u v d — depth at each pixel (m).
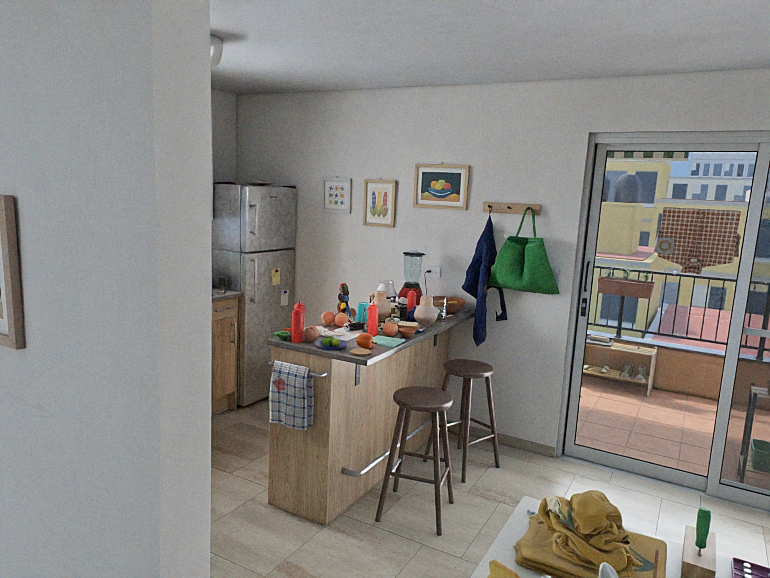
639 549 1.553
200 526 1.129
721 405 3.408
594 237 3.662
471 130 3.886
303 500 3.028
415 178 4.103
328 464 2.920
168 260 0.980
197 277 1.041
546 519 1.588
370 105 4.230
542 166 3.690
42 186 1.083
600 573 1.182
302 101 4.513
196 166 1.008
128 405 1.041
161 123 0.935
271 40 2.963
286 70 3.710
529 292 3.829
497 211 3.848
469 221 3.970
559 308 3.747
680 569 1.540
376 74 3.686
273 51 3.204
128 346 1.021
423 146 4.067
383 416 3.392
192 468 1.090
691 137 3.309
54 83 1.029
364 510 3.135
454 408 4.200
